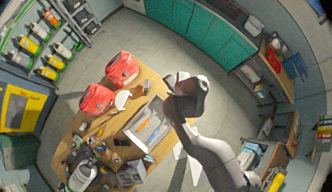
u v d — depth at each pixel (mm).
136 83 821
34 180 831
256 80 1472
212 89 1754
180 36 1921
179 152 1549
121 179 554
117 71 609
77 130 735
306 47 450
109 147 728
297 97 1059
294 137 690
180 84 478
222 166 224
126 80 737
